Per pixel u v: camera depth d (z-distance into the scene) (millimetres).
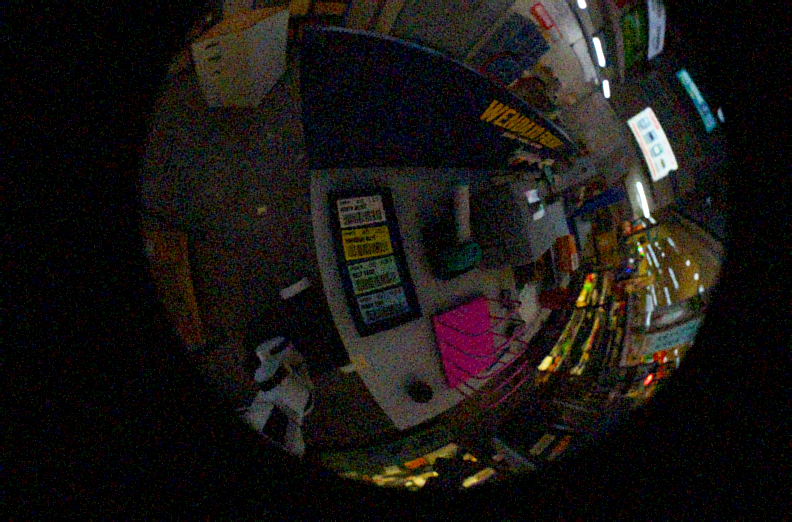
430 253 371
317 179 317
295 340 458
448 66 186
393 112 247
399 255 351
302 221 867
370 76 171
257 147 790
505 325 417
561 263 556
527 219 369
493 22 1927
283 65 950
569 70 3060
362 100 204
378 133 286
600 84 3281
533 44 2033
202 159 432
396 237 362
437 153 421
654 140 2221
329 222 303
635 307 1387
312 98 164
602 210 4461
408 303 317
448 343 279
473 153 473
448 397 236
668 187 1905
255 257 606
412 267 359
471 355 217
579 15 1204
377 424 388
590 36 1727
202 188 419
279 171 864
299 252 792
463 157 483
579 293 1863
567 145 589
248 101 721
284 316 490
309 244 846
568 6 1182
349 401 453
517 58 615
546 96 3425
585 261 3279
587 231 1386
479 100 265
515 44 2071
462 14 1770
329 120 214
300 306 522
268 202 766
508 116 328
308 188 955
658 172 2259
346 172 359
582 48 2188
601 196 1419
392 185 410
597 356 570
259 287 552
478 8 1649
